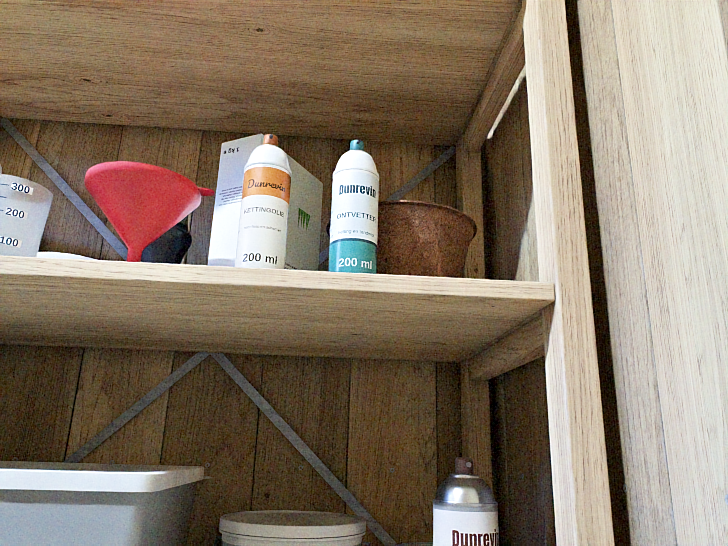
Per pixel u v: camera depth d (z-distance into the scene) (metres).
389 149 1.026
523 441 0.767
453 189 1.012
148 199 0.624
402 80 0.852
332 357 0.909
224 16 0.737
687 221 0.437
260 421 0.873
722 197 0.399
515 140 0.865
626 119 0.537
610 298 0.550
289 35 0.767
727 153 0.397
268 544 0.636
